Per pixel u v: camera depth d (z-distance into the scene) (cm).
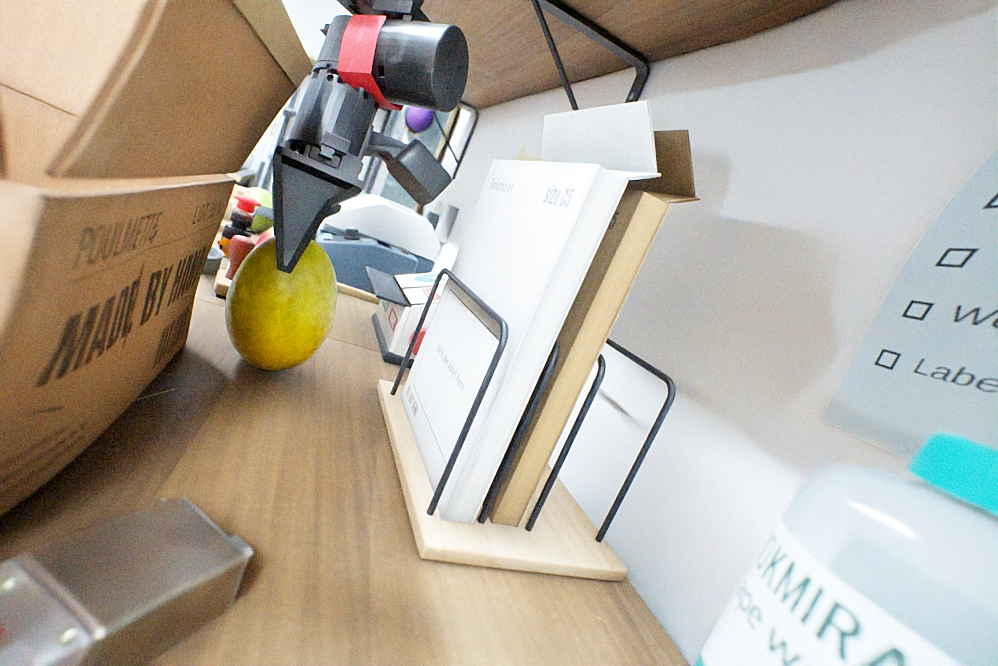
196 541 19.6
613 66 62.8
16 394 18.9
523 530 33.9
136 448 27.6
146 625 16.9
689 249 43.3
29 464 21.2
